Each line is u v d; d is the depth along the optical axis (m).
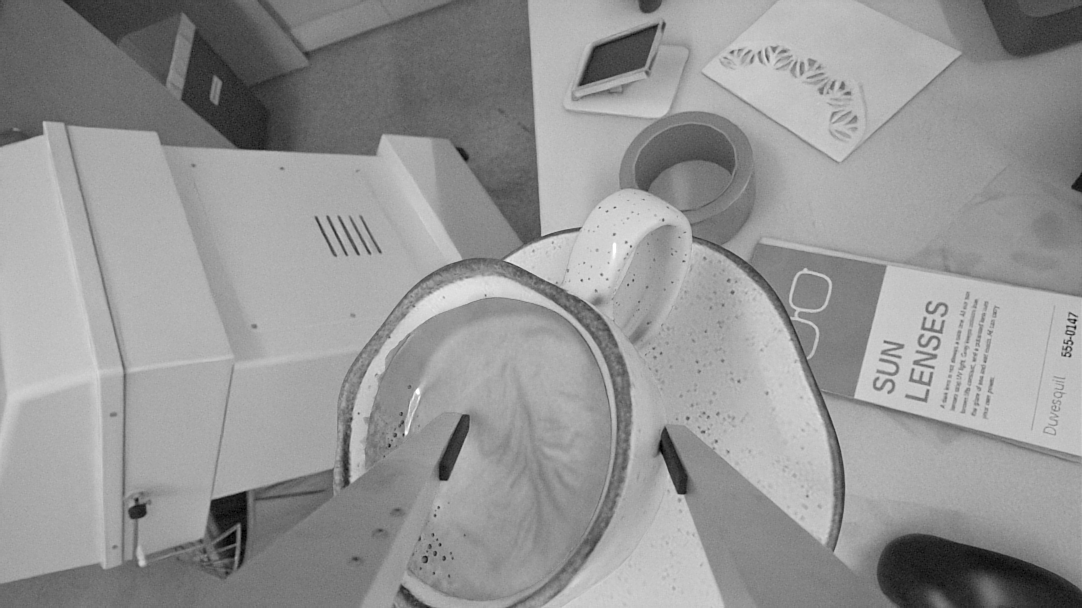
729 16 0.585
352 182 1.066
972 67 0.492
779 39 0.556
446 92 1.948
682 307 0.209
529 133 1.783
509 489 0.161
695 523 0.126
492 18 1.996
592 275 0.160
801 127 0.518
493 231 1.083
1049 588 0.348
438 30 2.060
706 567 0.187
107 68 1.411
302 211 0.965
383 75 2.071
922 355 0.426
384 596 0.096
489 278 0.177
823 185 0.498
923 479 0.407
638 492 0.145
